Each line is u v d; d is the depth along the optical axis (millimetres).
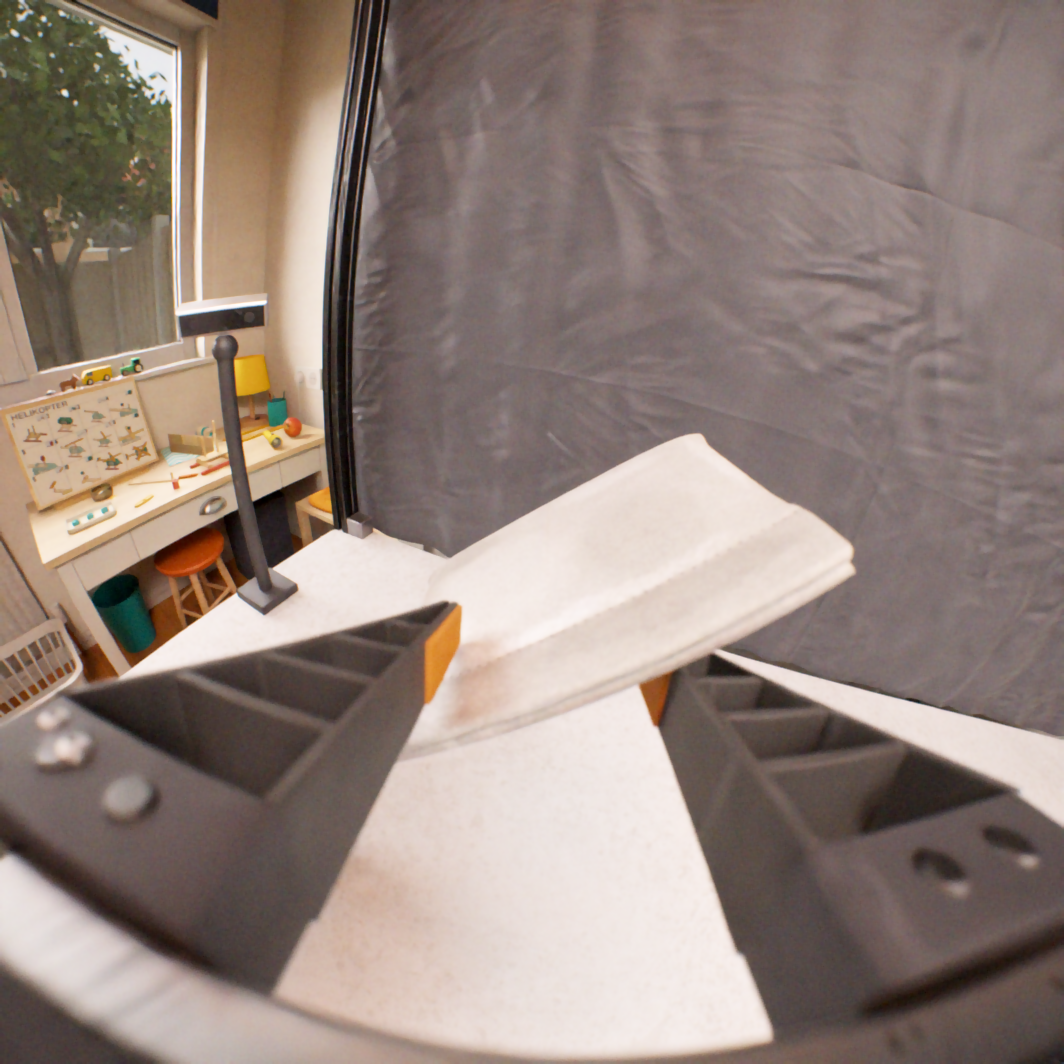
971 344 221
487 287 382
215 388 1293
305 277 1206
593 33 216
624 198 294
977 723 331
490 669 86
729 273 295
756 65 189
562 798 286
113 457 857
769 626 431
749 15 167
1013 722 319
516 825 262
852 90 170
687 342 340
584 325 364
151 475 942
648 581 83
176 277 1011
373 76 276
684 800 50
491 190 329
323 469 1404
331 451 516
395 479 534
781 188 239
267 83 821
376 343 455
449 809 266
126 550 748
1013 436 231
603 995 152
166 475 954
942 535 302
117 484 865
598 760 321
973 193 168
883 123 174
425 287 407
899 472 305
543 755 321
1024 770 258
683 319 333
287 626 398
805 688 404
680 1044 123
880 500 325
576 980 161
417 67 272
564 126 274
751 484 90
